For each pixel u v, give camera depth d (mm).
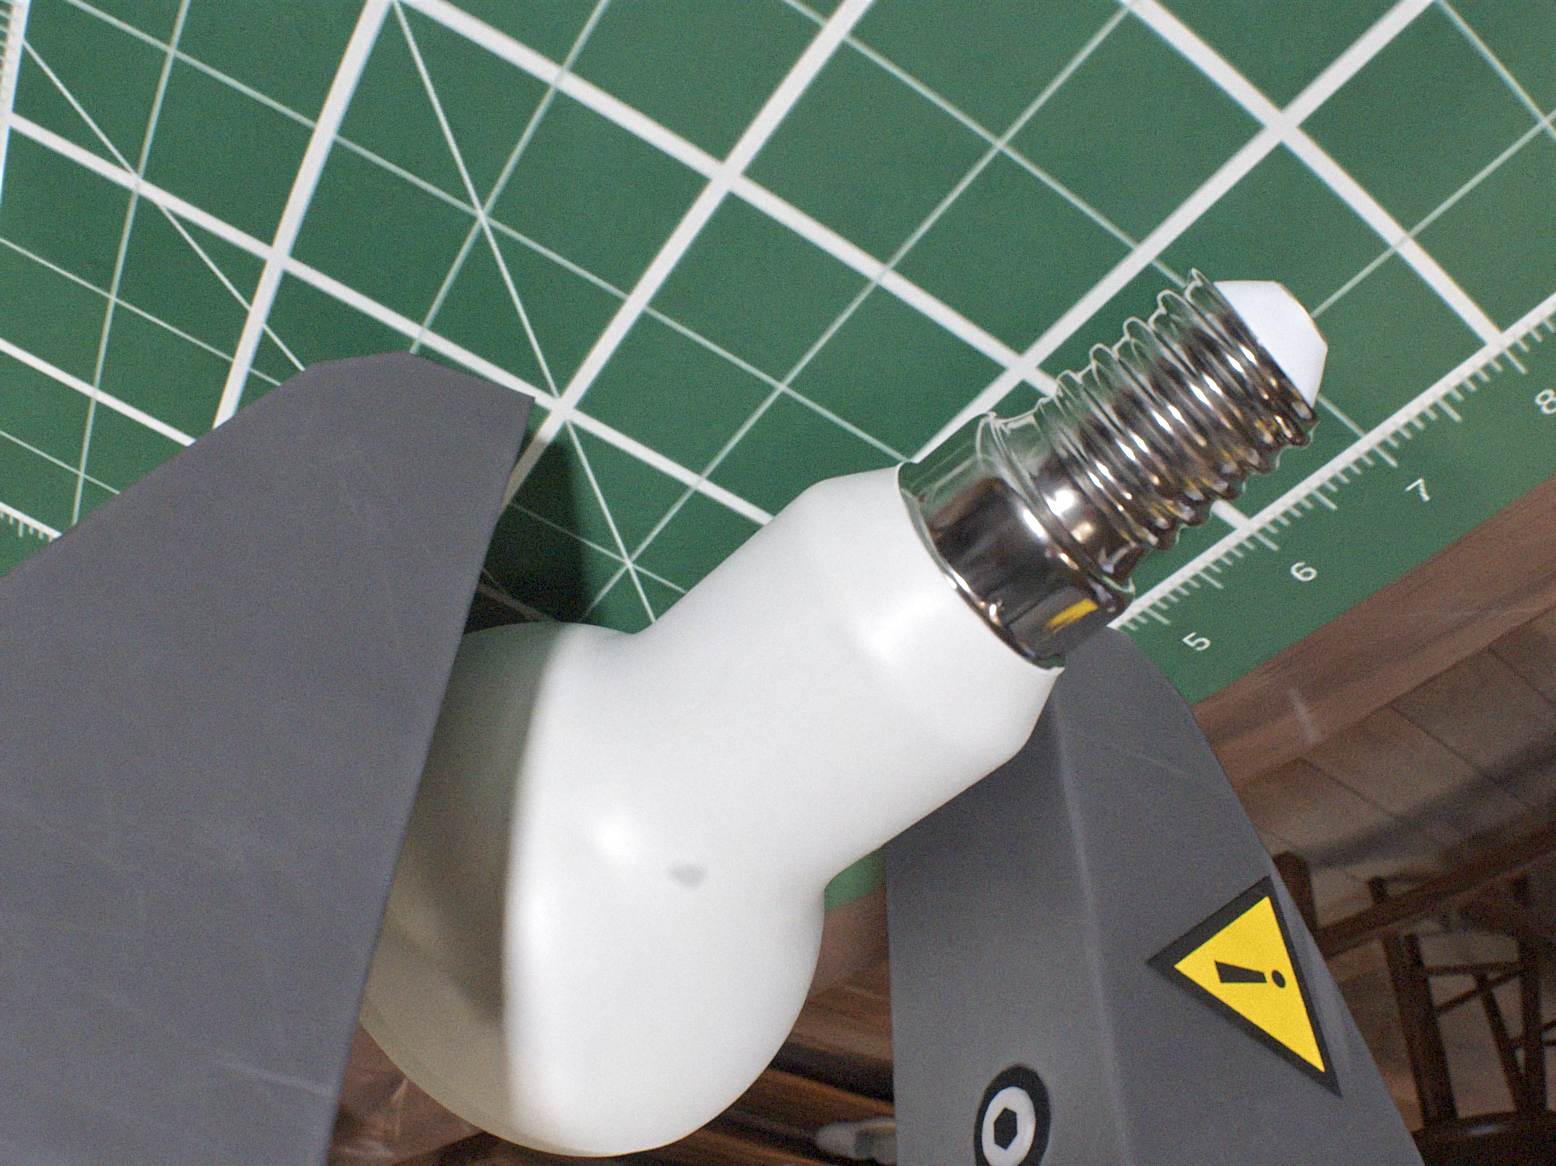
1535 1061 1445
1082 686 87
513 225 78
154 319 87
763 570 77
